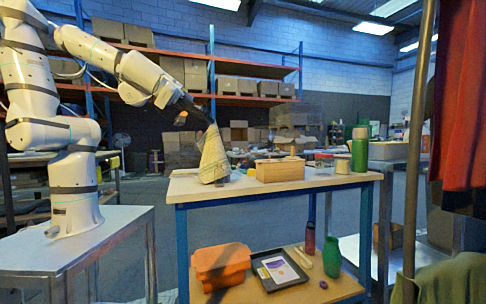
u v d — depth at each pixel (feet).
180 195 2.062
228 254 3.401
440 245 5.655
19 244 2.016
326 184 2.707
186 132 15.905
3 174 4.004
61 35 2.181
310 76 24.000
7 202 4.060
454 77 1.957
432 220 5.752
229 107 20.931
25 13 1.947
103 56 2.294
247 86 17.308
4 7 1.854
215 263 3.164
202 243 5.846
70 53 2.304
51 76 2.112
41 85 1.982
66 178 2.110
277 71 19.509
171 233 6.474
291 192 2.641
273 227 6.831
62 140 2.045
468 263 2.000
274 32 21.951
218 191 2.198
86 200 2.243
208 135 2.584
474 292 2.018
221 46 20.126
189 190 2.220
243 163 3.740
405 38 26.790
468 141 1.664
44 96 1.982
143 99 2.232
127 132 17.920
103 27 13.547
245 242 5.878
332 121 25.030
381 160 3.500
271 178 2.521
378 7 22.394
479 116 1.741
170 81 2.063
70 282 1.713
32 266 1.666
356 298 3.214
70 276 1.711
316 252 4.225
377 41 27.068
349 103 26.416
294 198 9.994
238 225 7.015
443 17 1.857
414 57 26.629
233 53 20.597
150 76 2.069
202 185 2.445
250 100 18.634
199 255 3.382
